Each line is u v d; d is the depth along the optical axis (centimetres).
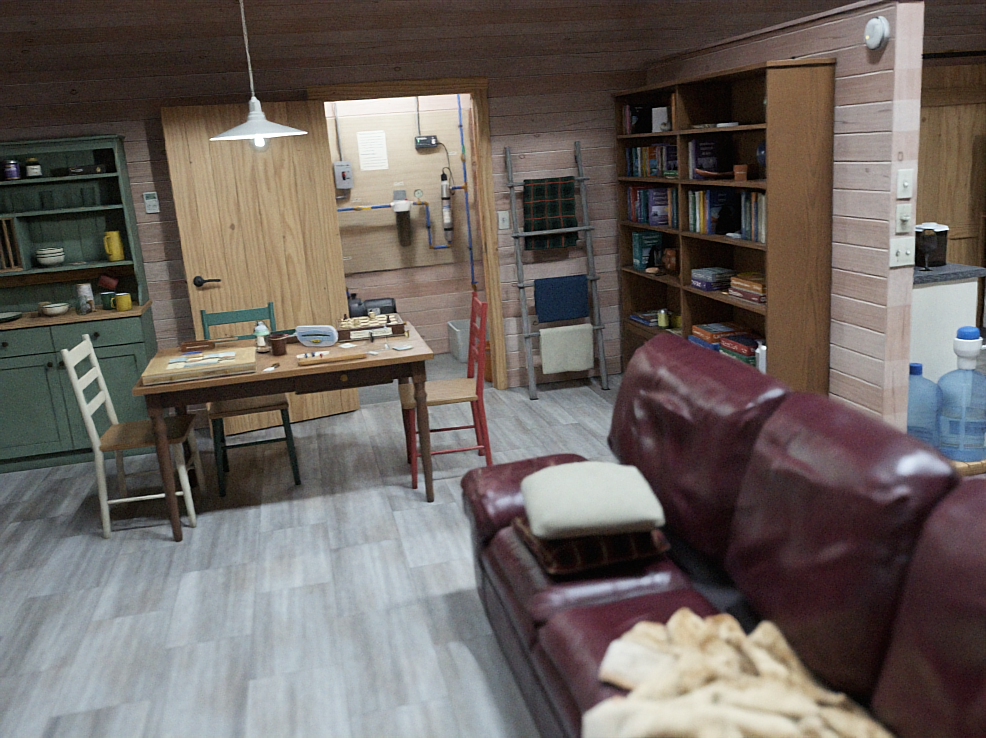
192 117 506.8
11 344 495.0
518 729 254.9
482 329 430.9
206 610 336.7
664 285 595.2
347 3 497.8
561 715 207.1
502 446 496.7
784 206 397.3
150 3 470.2
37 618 339.7
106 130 520.8
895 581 179.2
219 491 450.7
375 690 278.5
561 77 575.3
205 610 336.8
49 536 417.3
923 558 166.4
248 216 531.0
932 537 165.6
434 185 700.8
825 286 411.2
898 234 368.4
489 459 446.6
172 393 386.0
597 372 627.6
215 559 380.1
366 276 706.3
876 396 389.8
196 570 370.9
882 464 184.5
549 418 540.9
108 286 530.9
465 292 727.9
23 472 512.1
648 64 583.4
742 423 238.8
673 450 267.9
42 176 517.3
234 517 424.1
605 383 592.5
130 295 543.2
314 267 554.6
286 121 530.3
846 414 207.0
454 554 368.4
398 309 718.2
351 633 313.0
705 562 263.7
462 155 691.1
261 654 303.7
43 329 497.2
